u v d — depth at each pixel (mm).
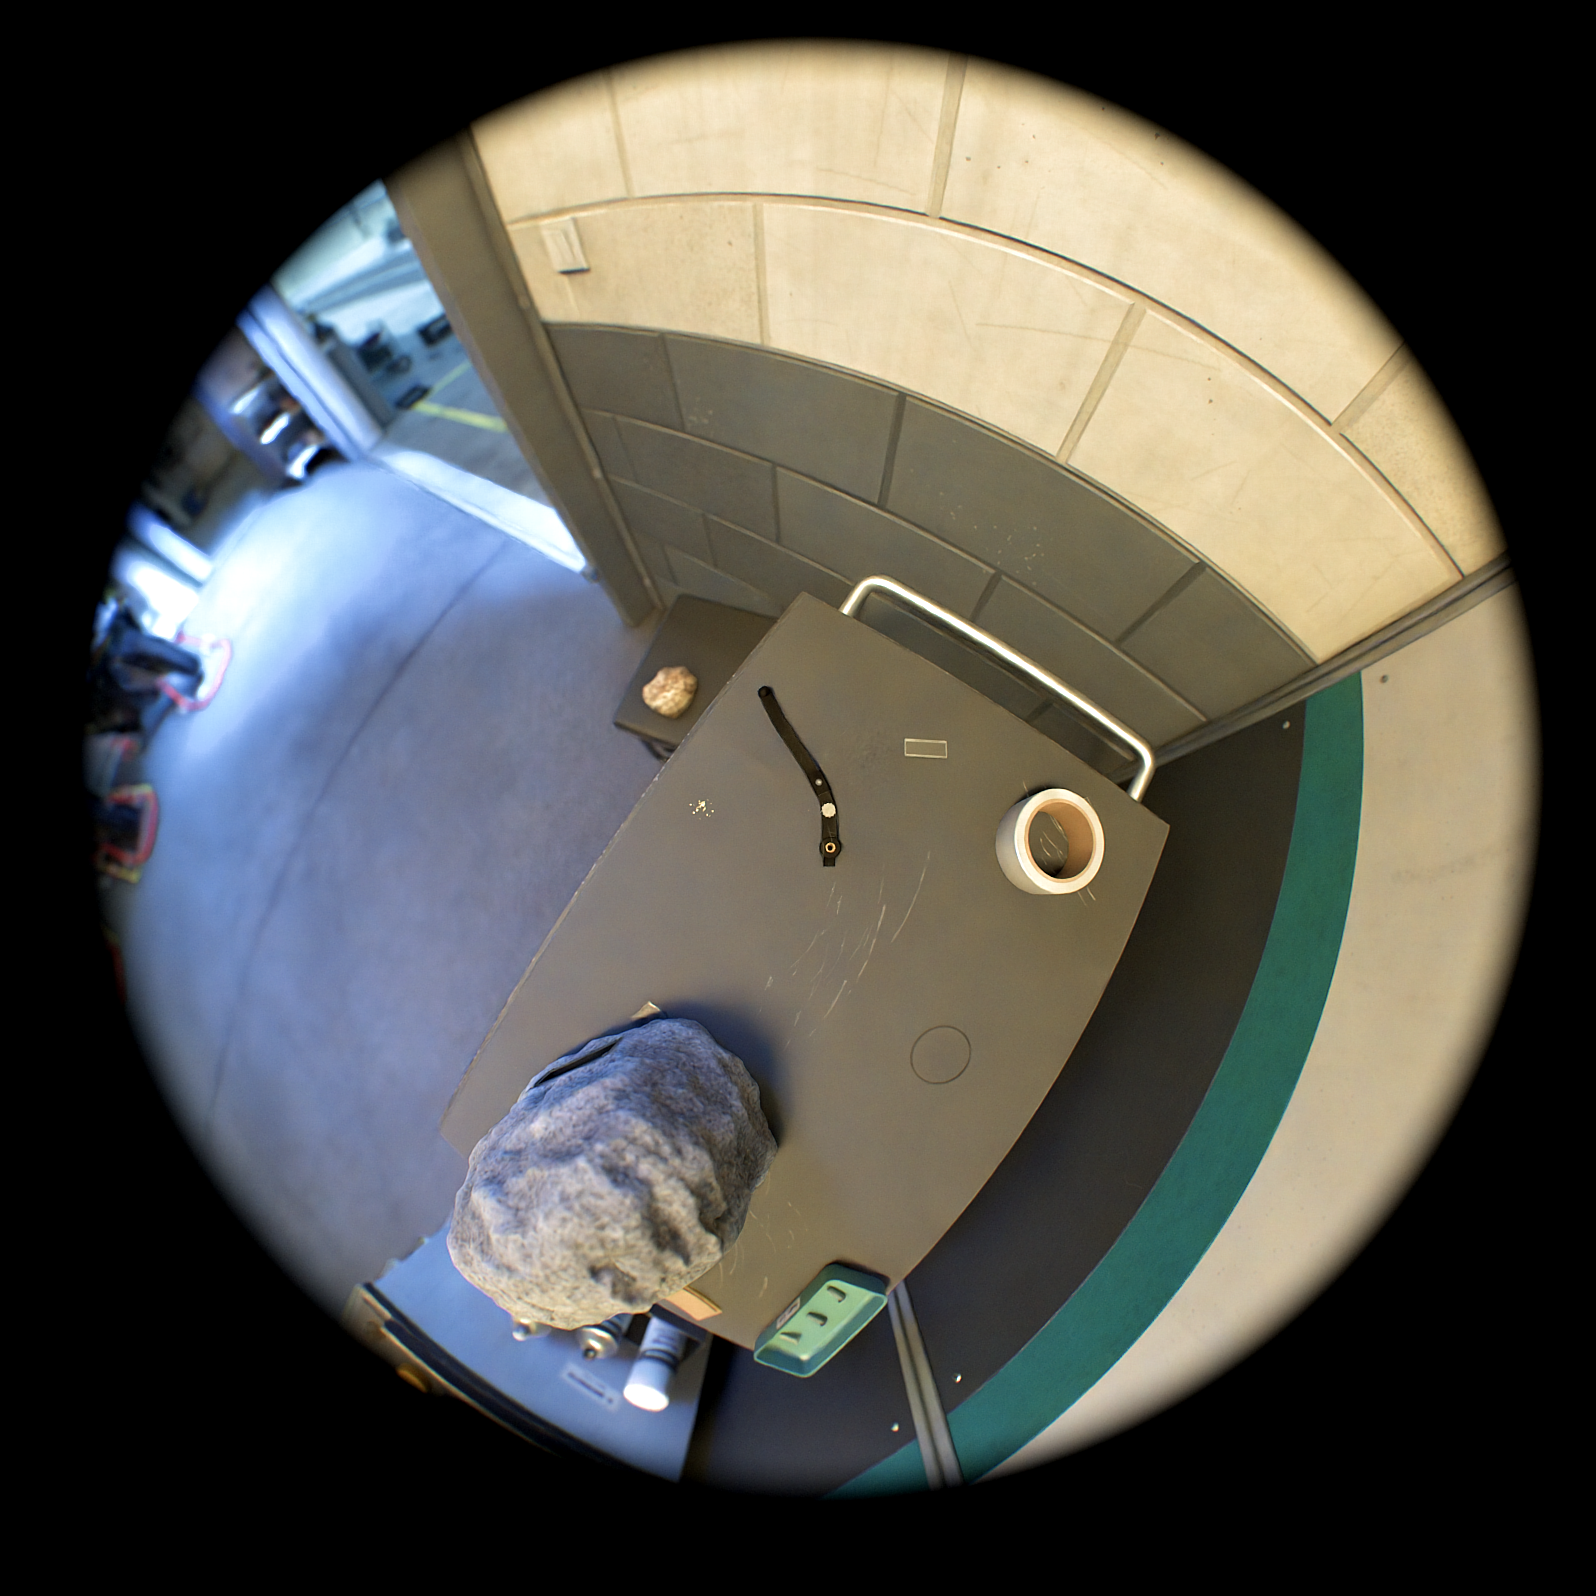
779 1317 288
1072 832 435
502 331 498
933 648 844
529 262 396
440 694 1399
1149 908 481
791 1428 220
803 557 832
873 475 563
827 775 463
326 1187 812
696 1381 335
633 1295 148
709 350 482
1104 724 500
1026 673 519
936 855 442
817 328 391
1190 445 282
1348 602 264
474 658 1438
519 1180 180
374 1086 992
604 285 418
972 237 229
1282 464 230
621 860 437
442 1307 250
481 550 1590
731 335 444
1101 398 303
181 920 1050
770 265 332
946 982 408
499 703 1388
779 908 427
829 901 430
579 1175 181
